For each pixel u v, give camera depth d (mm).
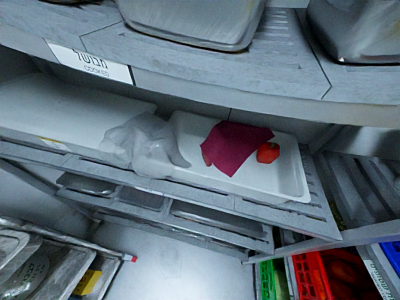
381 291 438
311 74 202
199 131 680
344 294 666
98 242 1259
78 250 729
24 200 817
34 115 526
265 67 211
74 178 830
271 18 373
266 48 257
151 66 208
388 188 611
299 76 198
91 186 809
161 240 1294
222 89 209
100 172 539
